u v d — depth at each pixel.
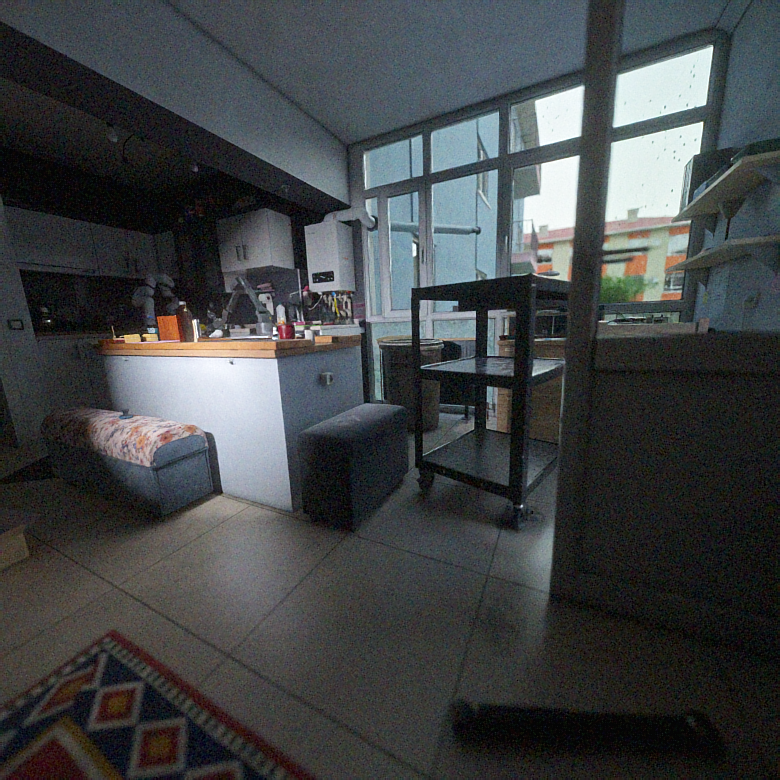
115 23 1.571
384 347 2.679
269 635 0.987
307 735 0.743
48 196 3.319
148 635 1.002
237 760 0.699
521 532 1.418
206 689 0.846
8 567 1.321
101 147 3.111
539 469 1.568
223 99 2.076
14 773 0.692
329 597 1.117
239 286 2.255
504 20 1.945
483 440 1.969
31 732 0.762
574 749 0.701
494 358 1.973
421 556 1.296
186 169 3.597
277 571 1.245
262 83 2.329
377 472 1.581
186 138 2.070
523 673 0.855
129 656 0.932
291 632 0.994
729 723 0.736
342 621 1.025
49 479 2.117
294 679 0.861
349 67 2.256
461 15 1.903
